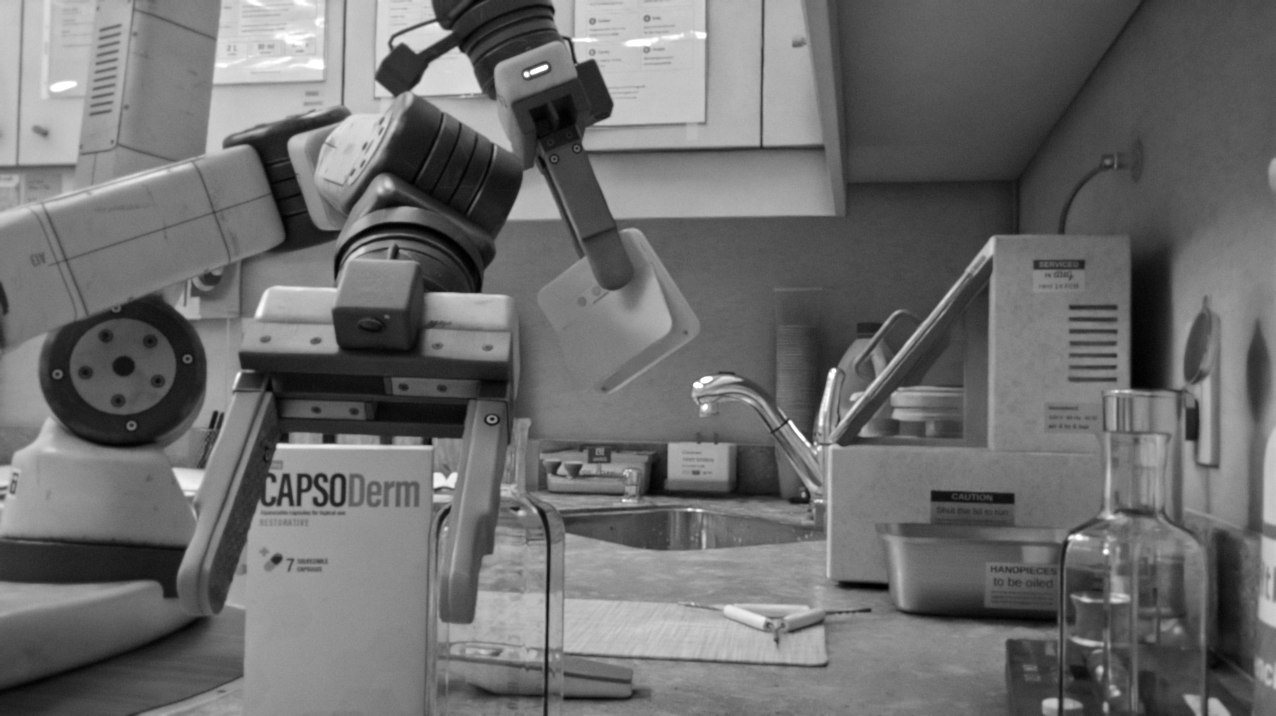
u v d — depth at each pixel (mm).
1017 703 569
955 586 947
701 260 2185
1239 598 776
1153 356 1094
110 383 871
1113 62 1285
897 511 1079
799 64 1825
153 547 863
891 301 2114
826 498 1755
